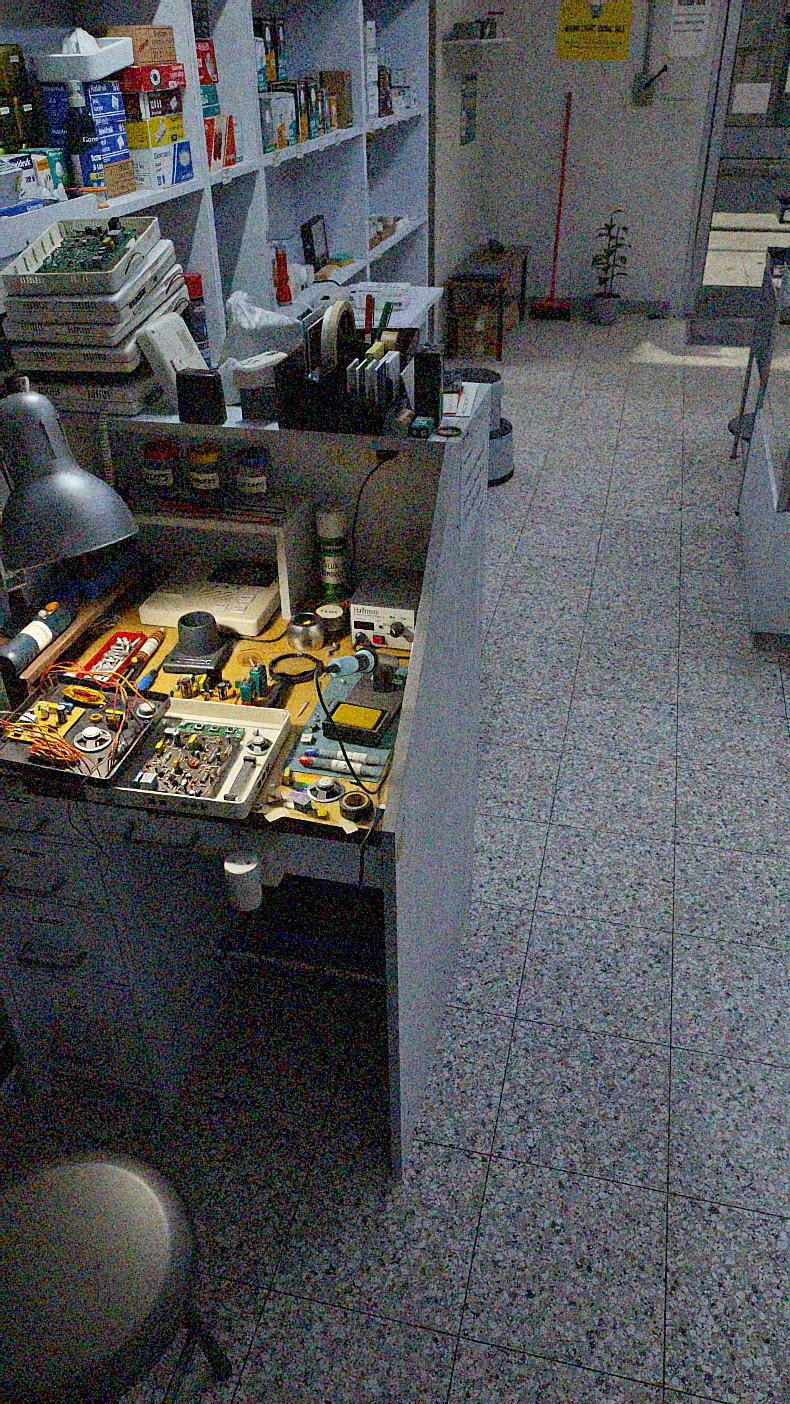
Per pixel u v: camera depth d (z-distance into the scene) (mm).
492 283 5553
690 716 2838
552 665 3073
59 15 1937
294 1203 1677
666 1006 2003
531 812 2502
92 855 1465
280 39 2683
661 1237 1623
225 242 2482
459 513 1453
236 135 2295
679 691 2945
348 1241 1624
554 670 3049
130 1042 1712
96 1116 1816
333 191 3230
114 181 1853
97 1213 1195
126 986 1625
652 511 4031
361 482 1728
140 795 1305
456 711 1665
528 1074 1878
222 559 1857
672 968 2084
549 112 6228
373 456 1652
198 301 2182
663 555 3697
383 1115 1811
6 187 1496
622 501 4119
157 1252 1156
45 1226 1183
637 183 6329
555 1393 1440
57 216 1597
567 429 4858
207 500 1721
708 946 2132
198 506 1670
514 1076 1875
